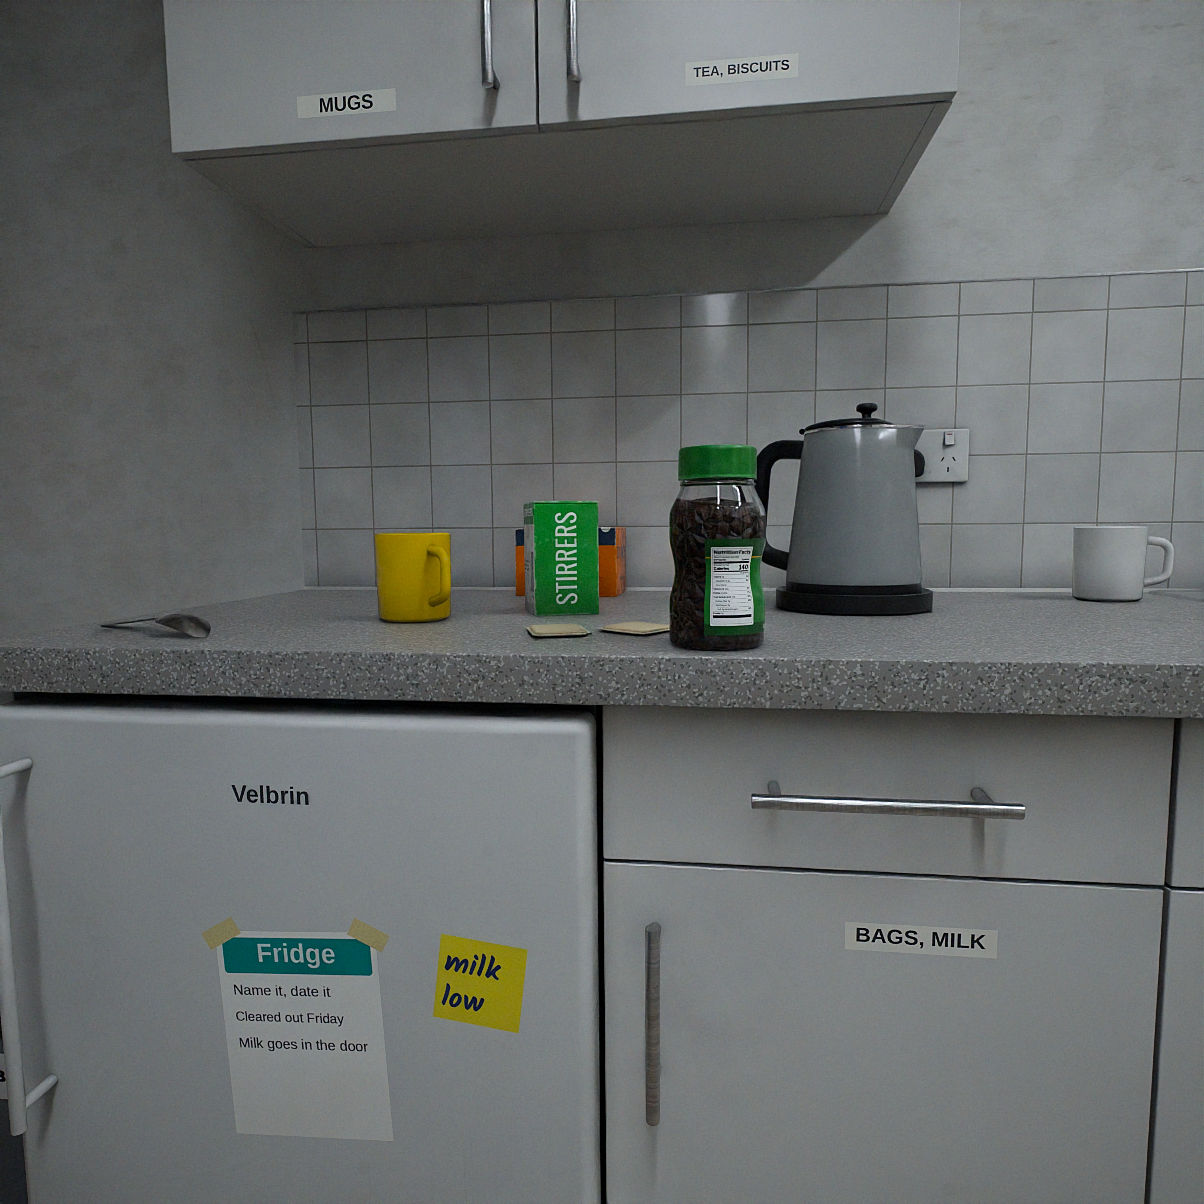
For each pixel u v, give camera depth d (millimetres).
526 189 1032
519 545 1124
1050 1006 628
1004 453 1126
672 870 659
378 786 644
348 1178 684
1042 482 1123
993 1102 642
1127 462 1105
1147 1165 637
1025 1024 632
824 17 818
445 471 1239
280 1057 680
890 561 861
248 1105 689
